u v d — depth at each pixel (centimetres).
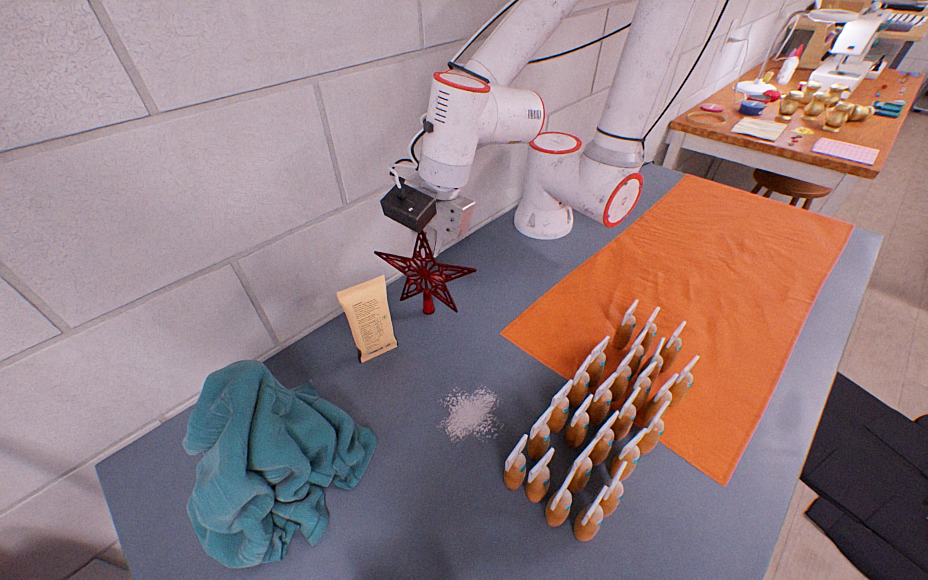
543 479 47.9
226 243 56.6
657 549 48.6
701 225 99.1
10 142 37.4
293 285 68.5
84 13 36.8
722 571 46.8
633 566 47.3
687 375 57.8
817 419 60.6
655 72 65.4
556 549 48.8
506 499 53.1
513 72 65.1
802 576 111.6
